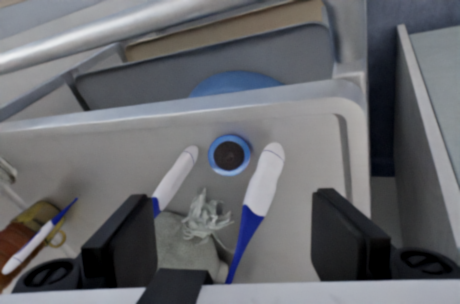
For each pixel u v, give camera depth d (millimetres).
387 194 1123
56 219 382
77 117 308
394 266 61
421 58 707
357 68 196
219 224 308
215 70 480
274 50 423
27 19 623
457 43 711
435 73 634
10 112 511
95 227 484
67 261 66
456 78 594
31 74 629
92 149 332
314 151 221
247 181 271
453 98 545
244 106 204
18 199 526
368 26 960
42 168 412
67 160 370
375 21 944
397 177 1060
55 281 60
